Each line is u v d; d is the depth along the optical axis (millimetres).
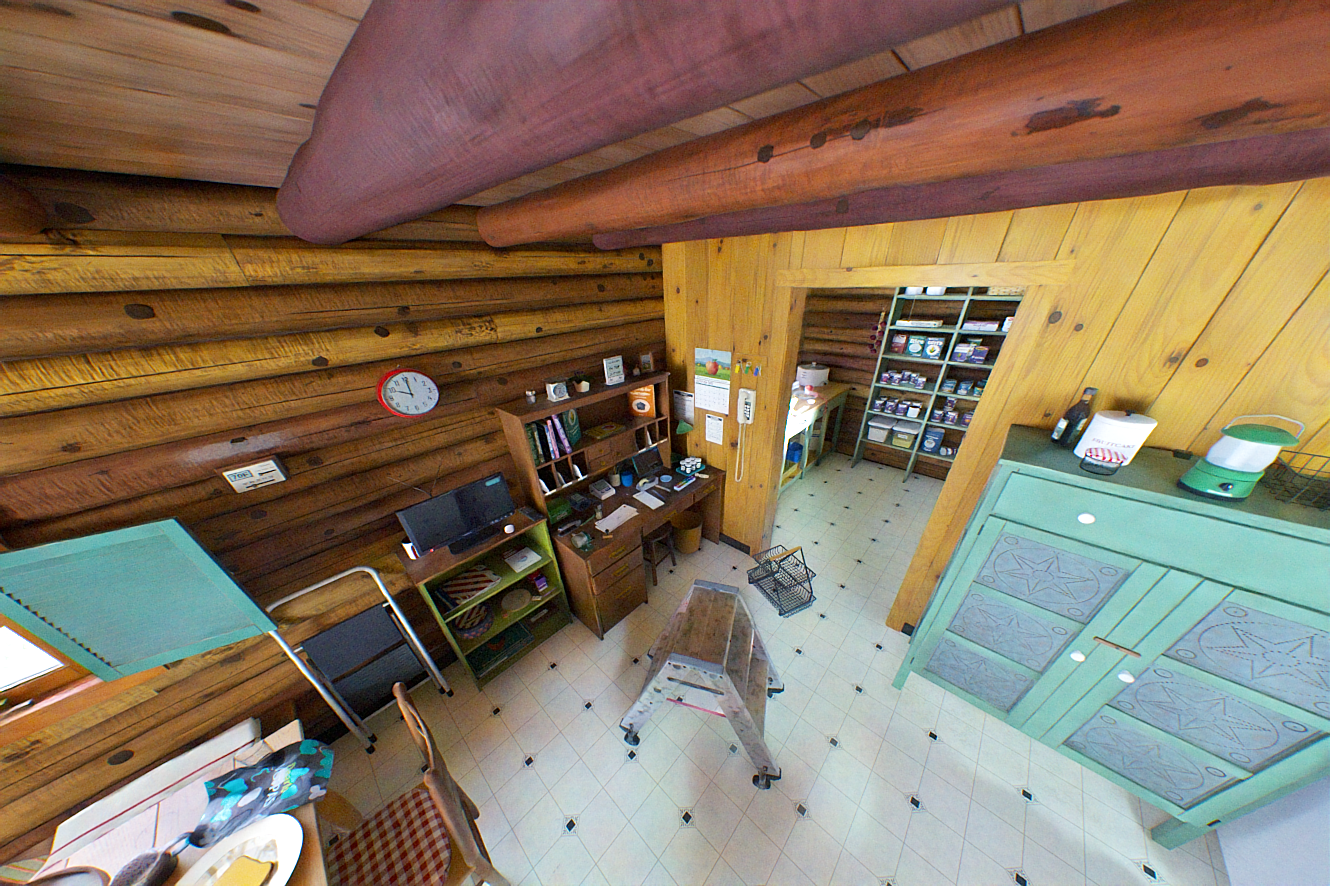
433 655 2060
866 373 3847
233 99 591
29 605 1011
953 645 1612
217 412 1189
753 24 209
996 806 1504
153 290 1050
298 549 1456
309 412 1364
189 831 944
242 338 1198
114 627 1116
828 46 214
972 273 1371
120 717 1262
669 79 257
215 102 598
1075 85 460
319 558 1525
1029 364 1380
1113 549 1137
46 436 985
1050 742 1490
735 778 1616
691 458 2660
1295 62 373
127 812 1205
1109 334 1223
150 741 1331
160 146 770
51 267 918
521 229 1379
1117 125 463
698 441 2738
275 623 1319
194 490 1213
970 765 1630
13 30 422
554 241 1819
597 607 2121
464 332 1629
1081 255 1194
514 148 390
